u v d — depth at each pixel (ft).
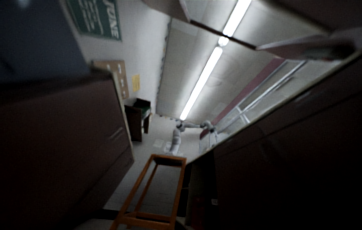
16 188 1.041
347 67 1.218
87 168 2.007
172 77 7.273
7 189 0.976
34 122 0.946
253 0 4.179
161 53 5.597
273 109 1.927
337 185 0.927
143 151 6.787
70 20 1.690
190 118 10.718
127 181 5.188
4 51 0.622
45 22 0.718
